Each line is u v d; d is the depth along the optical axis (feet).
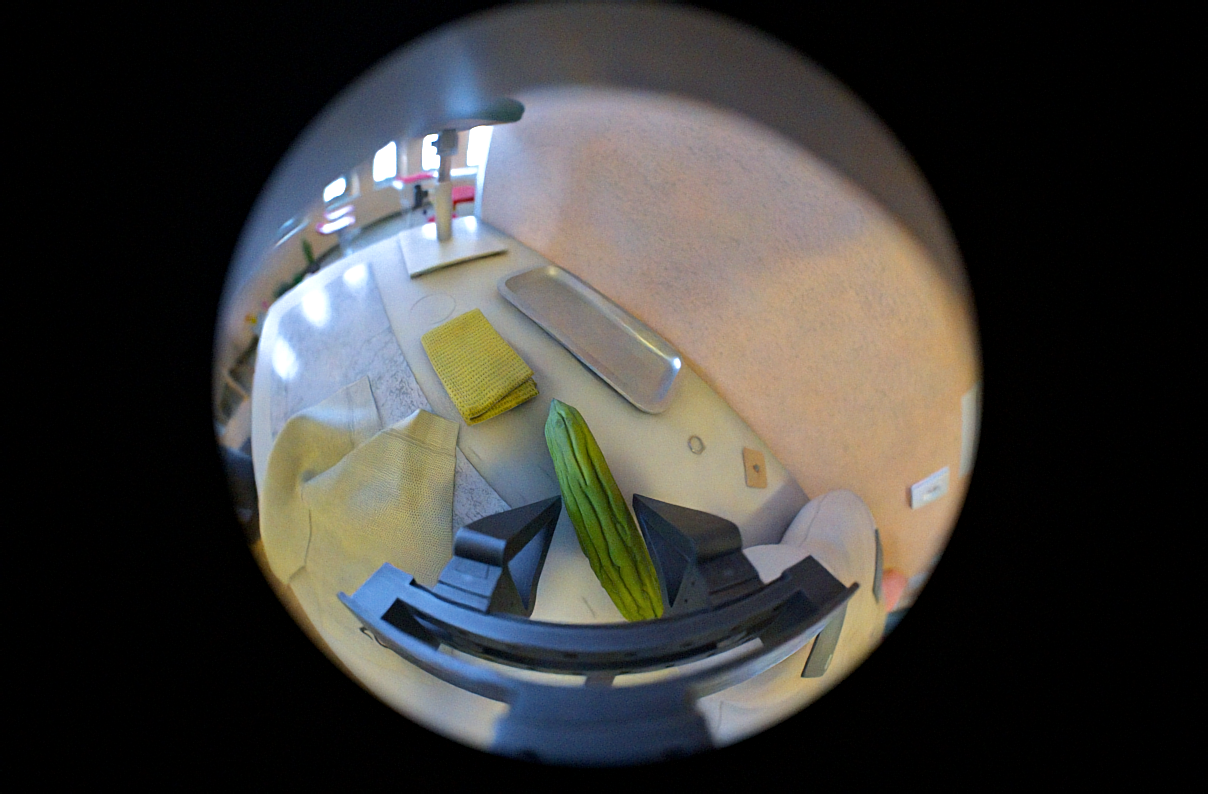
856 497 0.321
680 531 0.196
